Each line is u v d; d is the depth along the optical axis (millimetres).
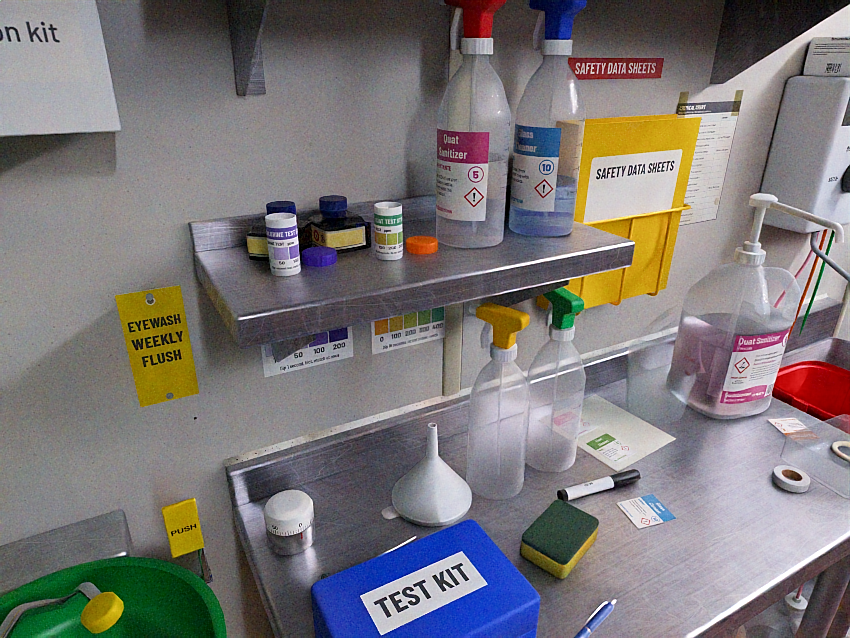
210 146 664
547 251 702
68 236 628
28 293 629
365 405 906
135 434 744
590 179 870
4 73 458
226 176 684
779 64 1087
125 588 691
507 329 761
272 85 672
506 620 568
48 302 642
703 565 741
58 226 620
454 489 817
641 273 1012
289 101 688
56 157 597
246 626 952
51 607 625
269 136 691
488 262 663
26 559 689
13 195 591
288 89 682
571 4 656
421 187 815
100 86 491
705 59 990
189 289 711
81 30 472
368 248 707
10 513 704
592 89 897
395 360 902
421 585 598
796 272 1387
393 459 929
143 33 595
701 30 962
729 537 784
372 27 703
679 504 841
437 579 605
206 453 802
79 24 469
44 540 716
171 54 613
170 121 635
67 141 597
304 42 672
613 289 992
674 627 660
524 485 875
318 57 686
